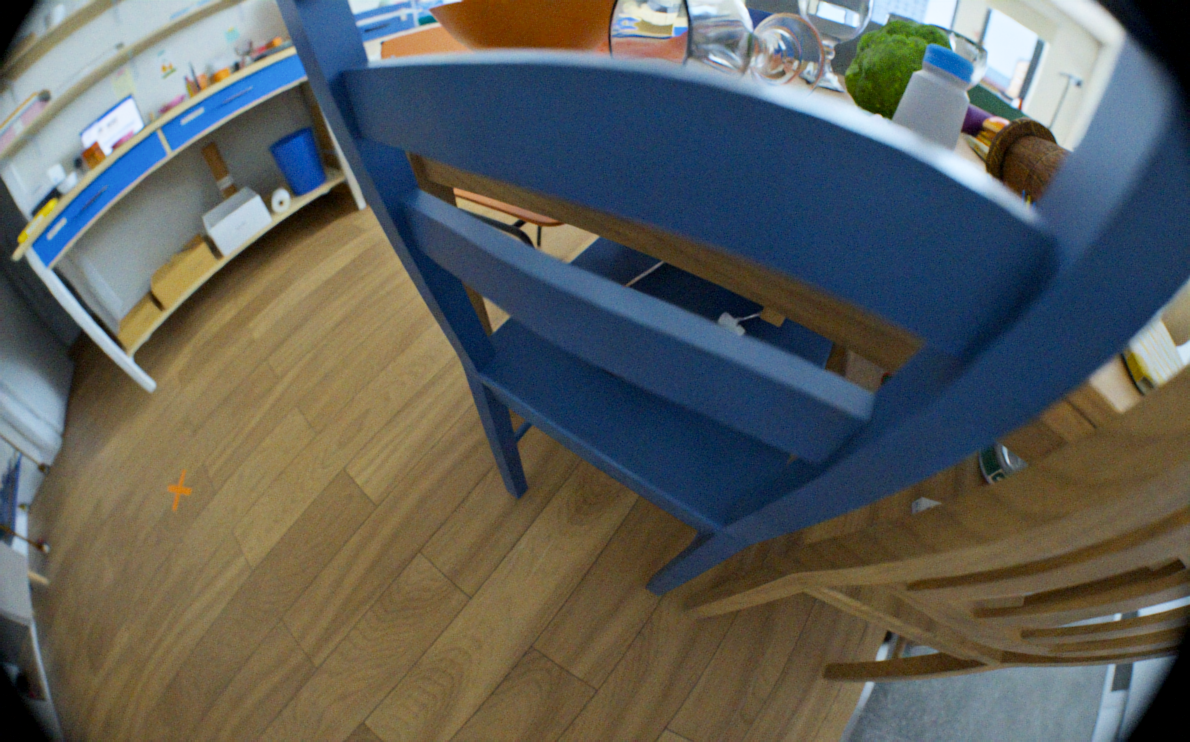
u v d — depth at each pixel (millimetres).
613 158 105
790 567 324
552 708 537
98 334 675
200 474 785
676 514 413
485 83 106
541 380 456
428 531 758
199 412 922
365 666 557
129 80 554
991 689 367
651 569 712
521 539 755
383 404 959
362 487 813
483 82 106
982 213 55
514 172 131
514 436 639
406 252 297
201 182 1192
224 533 690
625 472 387
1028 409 65
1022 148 160
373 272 1315
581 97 94
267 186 1555
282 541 706
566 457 872
